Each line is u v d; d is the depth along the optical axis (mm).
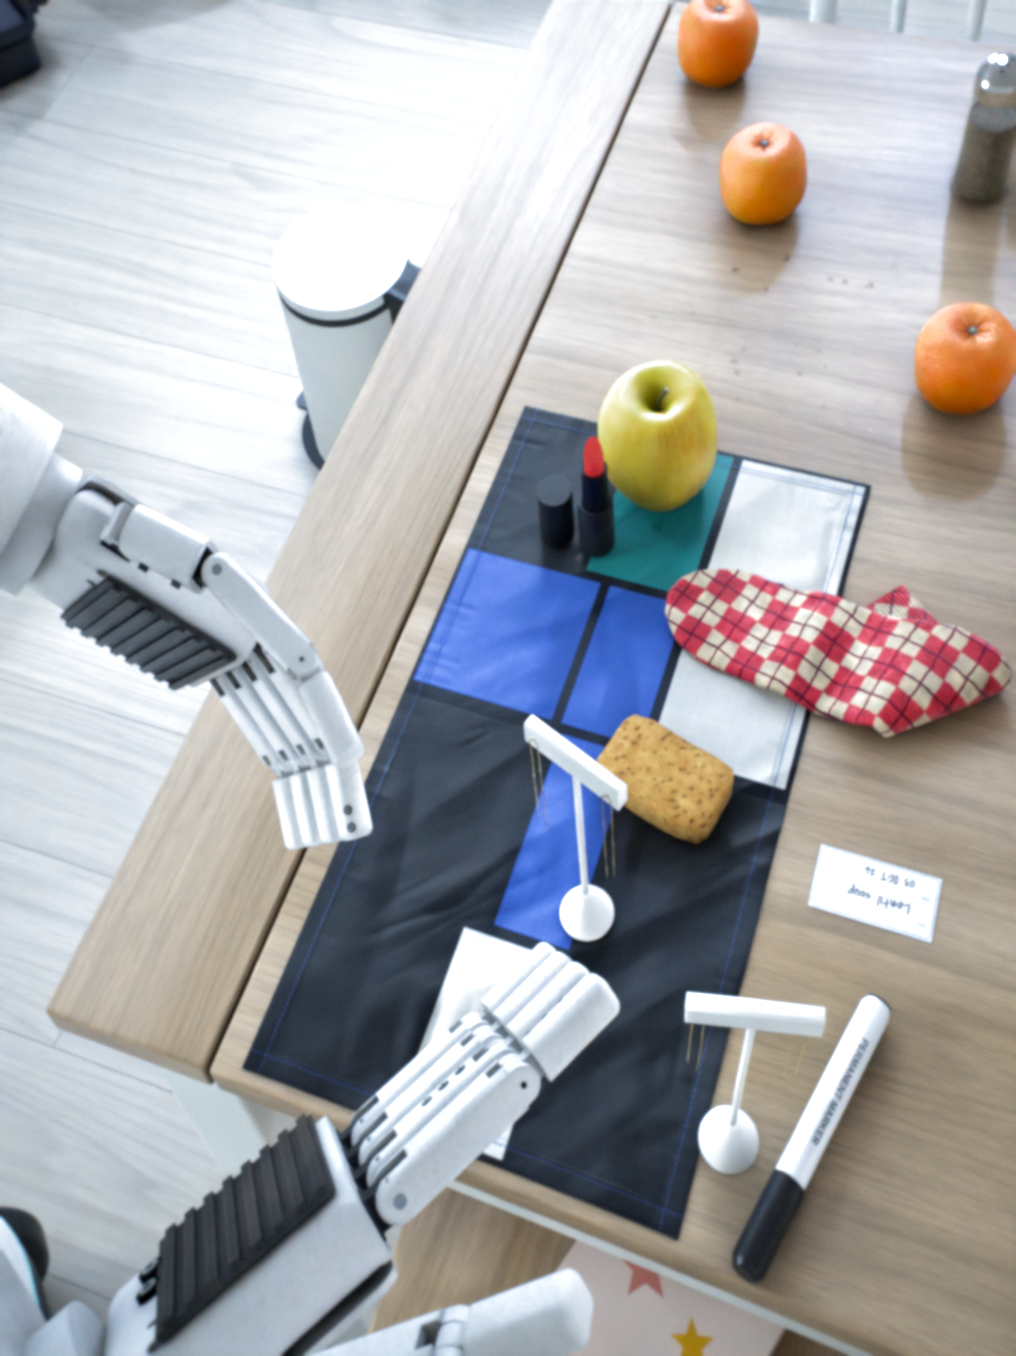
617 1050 741
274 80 2455
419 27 2496
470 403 987
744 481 928
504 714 852
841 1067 712
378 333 1795
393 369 1010
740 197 1024
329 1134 458
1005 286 996
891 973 750
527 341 1019
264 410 2065
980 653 818
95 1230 1487
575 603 890
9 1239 1219
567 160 1107
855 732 826
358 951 782
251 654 604
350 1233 409
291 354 2118
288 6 2557
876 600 865
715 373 980
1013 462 917
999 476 912
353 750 510
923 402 949
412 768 839
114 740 1794
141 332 2168
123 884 818
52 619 1901
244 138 2383
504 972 768
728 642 858
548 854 802
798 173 1018
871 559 888
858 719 814
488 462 957
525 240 1066
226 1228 433
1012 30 2339
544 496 889
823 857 787
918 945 757
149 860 824
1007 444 925
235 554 1931
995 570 875
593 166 1101
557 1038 426
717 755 825
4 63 2474
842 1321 669
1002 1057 724
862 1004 730
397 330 1029
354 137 2361
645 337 1004
